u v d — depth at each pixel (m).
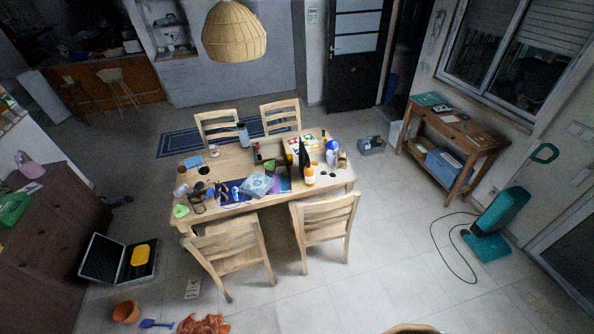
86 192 2.317
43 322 1.626
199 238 1.317
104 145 3.683
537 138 1.832
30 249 1.647
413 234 2.343
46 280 1.710
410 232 2.360
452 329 1.757
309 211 1.493
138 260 2.150
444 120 2.318
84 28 5.918
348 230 1.845
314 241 1.831
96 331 1.844
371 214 2.537
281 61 4.347
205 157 2.150
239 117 4.116
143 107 4.549
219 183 1.782
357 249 2.254
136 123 4.124
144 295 2.028
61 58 3.987
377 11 3.154
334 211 1.575
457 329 1.756
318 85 4.050
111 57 3.886
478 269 2.067
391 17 3.327
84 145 3.708
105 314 1.931
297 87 4.694
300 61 4.059
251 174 1.908
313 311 1.887
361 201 2.670
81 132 3.992
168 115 4.278
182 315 1.904
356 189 2.802
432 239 2.295
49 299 1.707
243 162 2.077
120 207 2.755
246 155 2.146
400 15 3.302
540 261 2.062
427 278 2.032
